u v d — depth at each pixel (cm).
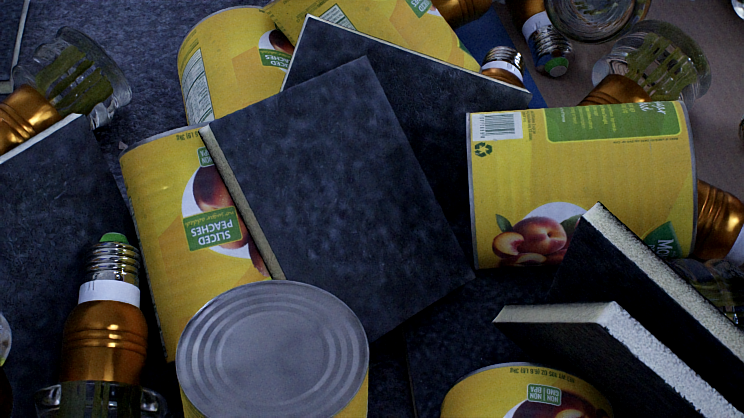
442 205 62.1
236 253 53.1
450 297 59.1
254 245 53.4
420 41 63.7
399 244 56.5
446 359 57.2
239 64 64.0
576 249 51.8
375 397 58.0
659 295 48.7
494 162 54.4
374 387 58.4
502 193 54.2
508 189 54.1
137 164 54.5
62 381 51.9
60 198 54.8
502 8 80.0
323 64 58.9
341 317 48.4
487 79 60.2
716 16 79.8
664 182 53.4
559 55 73.5
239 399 45.5
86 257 54.9
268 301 48.9
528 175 54.1
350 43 58.7
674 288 48.5
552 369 50.1
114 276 53.8
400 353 59.9
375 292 55.0
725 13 80.1
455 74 59.9
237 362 46.7
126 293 53.8
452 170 61.5
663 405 45.9
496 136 55.0
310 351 47.1
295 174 54.0
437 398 56.0
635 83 67.7
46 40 77.1
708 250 62.1
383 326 54.8
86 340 52.0
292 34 64.7
